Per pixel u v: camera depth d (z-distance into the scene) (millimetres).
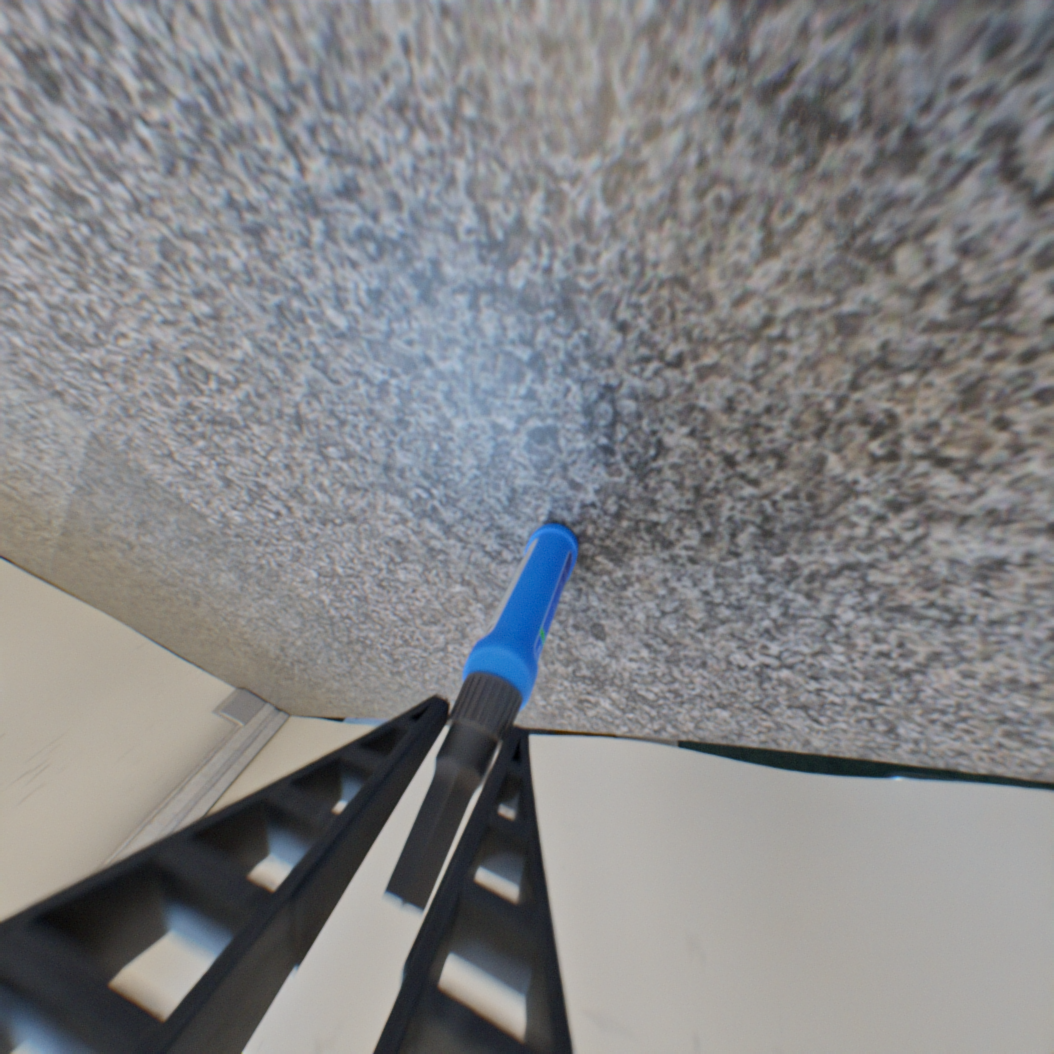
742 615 138
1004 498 90
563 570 126
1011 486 88
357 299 108
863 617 122
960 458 87
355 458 152
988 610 108
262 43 81
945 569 104
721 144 69
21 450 242
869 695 144
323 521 190
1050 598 101
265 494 190
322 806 65
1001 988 128
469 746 87
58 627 444
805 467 98
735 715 182
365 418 136
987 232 66
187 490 212
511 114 75
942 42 58
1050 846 138
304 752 465
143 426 185
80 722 444
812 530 108
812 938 155
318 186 94
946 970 136
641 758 228
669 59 65
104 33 90
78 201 119
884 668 133
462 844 63
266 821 67
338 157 89
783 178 69
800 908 162
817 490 101
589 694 218
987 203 65
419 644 251
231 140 94
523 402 111
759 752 487
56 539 337
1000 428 82
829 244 72
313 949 257
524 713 269
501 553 161
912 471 91
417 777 319
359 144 86
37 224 129
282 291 114
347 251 101
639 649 173
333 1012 219
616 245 81
